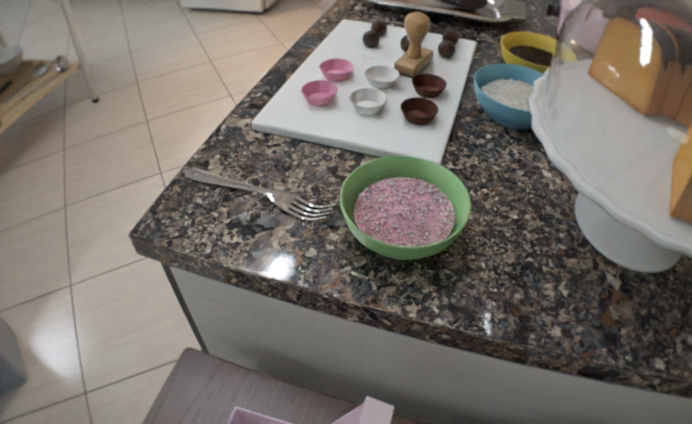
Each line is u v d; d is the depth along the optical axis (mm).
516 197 450
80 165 1885
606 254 395
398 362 412
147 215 431
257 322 444
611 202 293
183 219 427
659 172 320
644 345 332
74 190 1774
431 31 710
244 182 462
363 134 497
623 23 356
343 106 534
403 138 493
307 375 496
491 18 702
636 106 377
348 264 393
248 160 486
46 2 3533
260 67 2431
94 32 2909
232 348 511
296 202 437
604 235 402
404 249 355
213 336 506
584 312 357
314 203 442
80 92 2326
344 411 424
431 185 421
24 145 2005
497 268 390
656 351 327
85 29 2966
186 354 461
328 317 394
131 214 1680
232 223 424
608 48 383
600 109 377
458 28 723
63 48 2764
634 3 686
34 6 3492
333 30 681
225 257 397
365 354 420
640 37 346
